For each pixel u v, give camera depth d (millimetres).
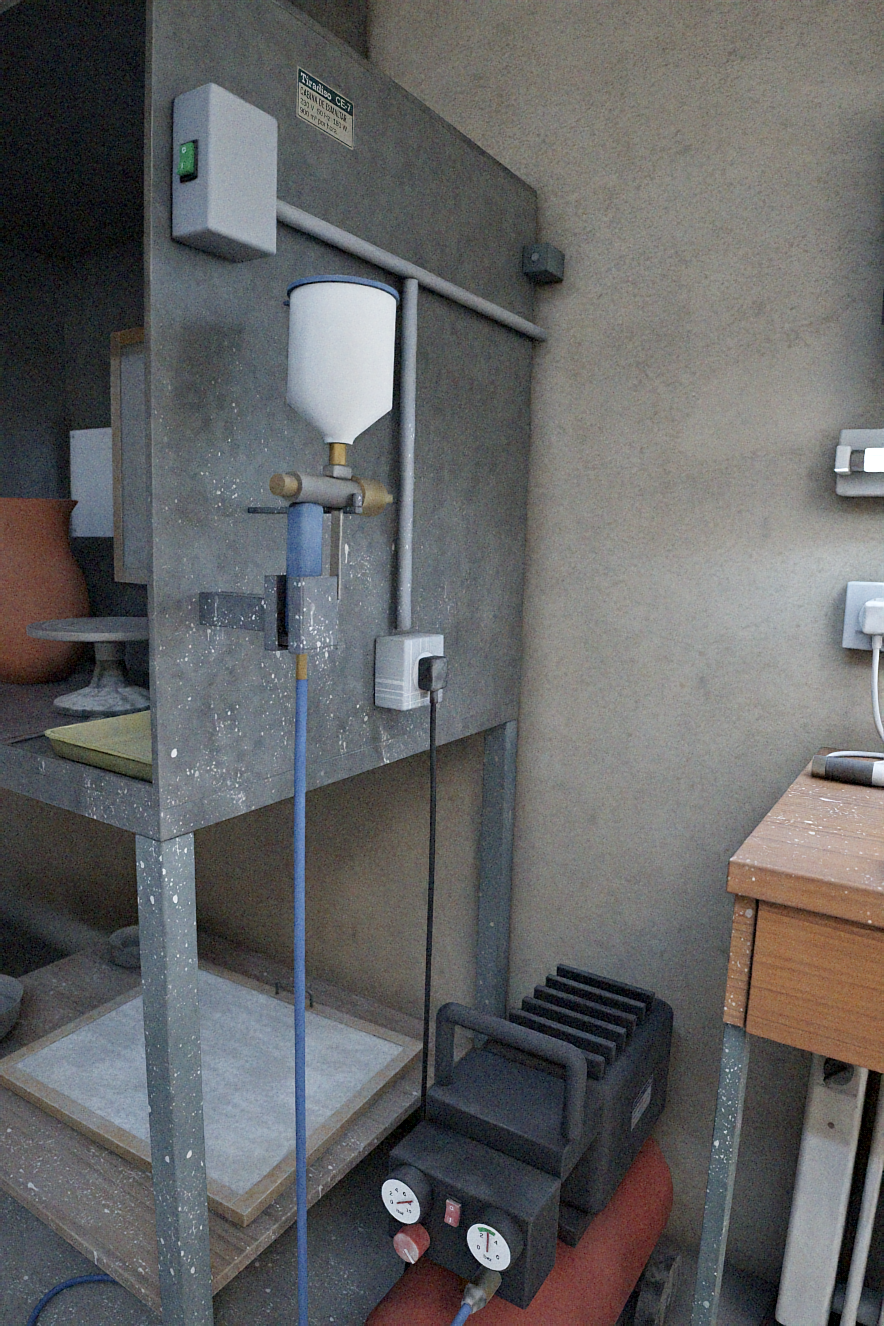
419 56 1333
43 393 1540
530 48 1229
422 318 1021
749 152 1082
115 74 896
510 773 1341
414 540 1054
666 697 1230
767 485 1121
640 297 1185
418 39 1330
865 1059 668
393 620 1034
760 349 1105
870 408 1041
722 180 1105
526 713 1360
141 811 774
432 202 1013
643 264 1177
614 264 1200
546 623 1323
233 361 778
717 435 1149
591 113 1191
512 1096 921
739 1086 748
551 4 1203
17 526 1318
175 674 759
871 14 983
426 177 998
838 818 814
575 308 1240
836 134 1023
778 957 699
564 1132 855
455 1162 857
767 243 1084
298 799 741
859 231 1023
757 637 1150
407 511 1003
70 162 1121
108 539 1550
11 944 2228
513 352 1216
